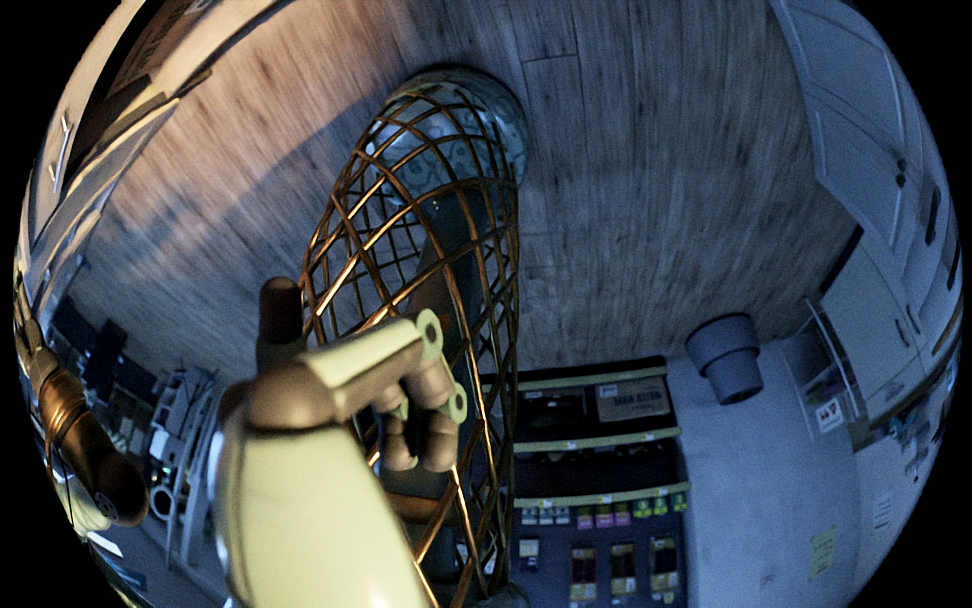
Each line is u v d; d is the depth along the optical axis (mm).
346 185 370
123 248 1028
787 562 739
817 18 195
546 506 1327
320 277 1221
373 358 55
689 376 1636
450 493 199
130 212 846
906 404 387
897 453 469
